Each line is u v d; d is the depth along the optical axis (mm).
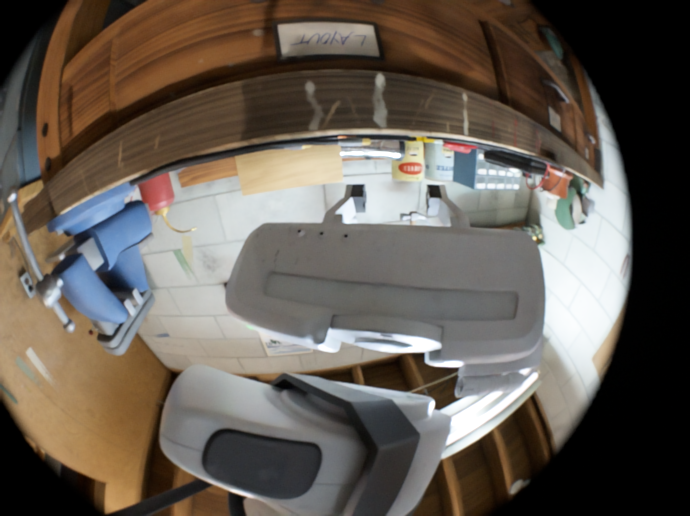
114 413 602
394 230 110
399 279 94
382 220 815
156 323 1059
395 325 72
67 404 311
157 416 1021
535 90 88
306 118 108
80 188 111
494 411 438
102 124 128
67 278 124
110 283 220
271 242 138
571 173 166
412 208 793
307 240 128
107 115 125
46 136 104
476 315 70
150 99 116
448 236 95
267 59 113
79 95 101
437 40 95
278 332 93
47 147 112
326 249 120
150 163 113
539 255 62
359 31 100
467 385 60
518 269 67
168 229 792
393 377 1326
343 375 1443
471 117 102
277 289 119
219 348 1154
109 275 213
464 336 66
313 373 1437
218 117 105
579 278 336
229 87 97
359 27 98
